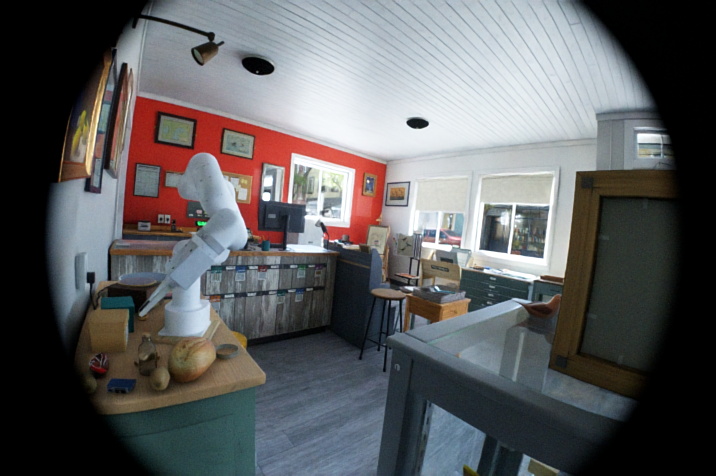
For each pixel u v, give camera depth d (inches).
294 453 54.83
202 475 23.35
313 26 79.43
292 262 107.40
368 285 107.79
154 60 99.12
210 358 25.07
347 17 74.42
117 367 22.89
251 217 177.99
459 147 188.44
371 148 214.80
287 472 49.59
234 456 25.67
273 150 182.67
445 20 71.29
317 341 112.99
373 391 81.88
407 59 93.20
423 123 146.27
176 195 148.08
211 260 24.42
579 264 10.02
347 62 99.05
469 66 92.59
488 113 128.70
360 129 173.35
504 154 173.47
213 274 88.33
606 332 9.27
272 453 53.92
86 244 37.17
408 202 231.84
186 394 21.88
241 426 26.02
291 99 136.54
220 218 25.78
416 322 148.44
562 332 10.34
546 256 152.67
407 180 233.58
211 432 23.91
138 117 130.51
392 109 138.25
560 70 84.21
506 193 174.20
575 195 10.23
